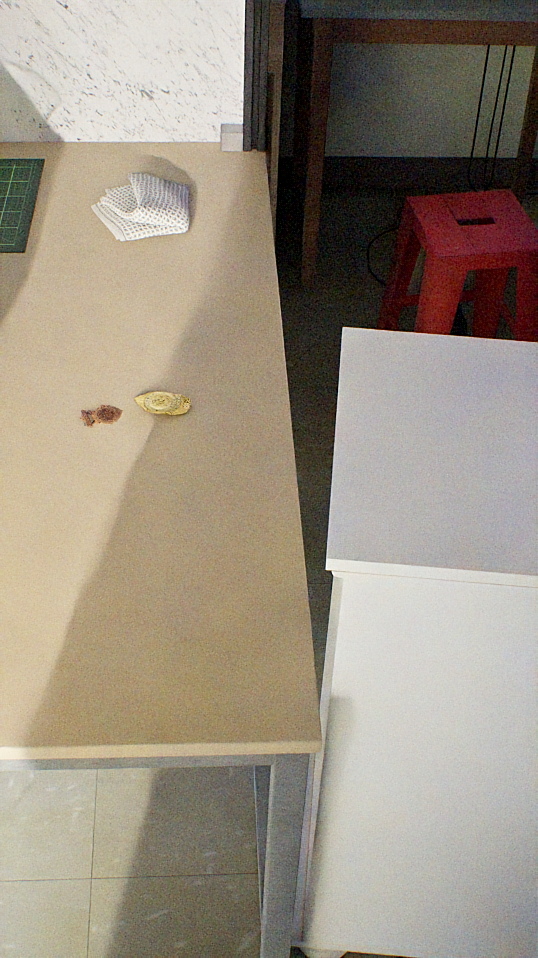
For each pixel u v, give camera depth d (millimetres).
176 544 1362
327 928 1596
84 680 1216
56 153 2039
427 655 1165
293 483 1444
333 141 3308
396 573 1086
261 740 1169
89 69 1982
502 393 1266
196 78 2003
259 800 1679
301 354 2813
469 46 3133
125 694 1205
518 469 1178
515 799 1333
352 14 2485
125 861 1836
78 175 1984
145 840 1864
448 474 1169
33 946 1729
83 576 1321
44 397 1550
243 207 1923
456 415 1236
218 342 1650
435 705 1221
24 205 1901
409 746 1277
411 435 1210
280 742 1169
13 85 1994
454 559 1084
